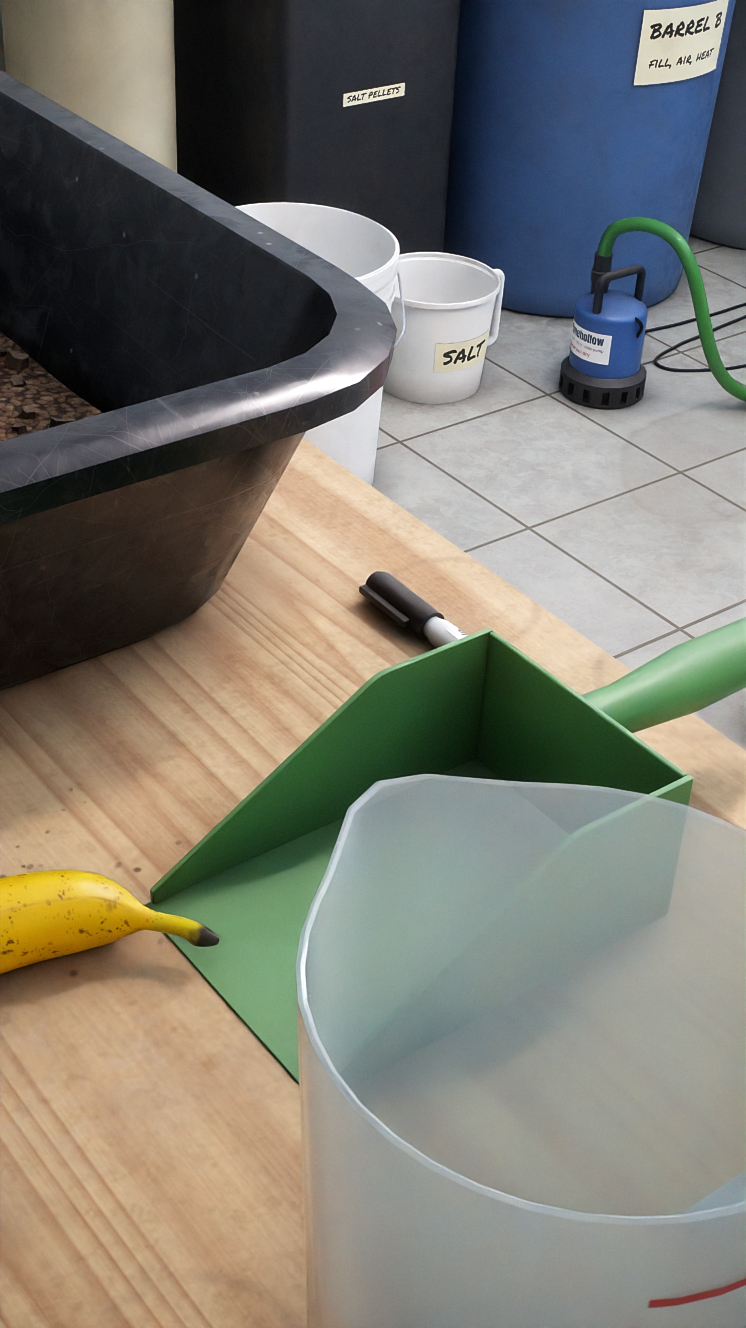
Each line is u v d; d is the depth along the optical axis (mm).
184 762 756
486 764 758
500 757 747
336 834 718
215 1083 611
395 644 837
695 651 720
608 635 2279
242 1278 548
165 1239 558
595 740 689
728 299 3195
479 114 2942
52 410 917
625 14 2770
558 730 707
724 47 2961
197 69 2797
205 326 883
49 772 747
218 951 661
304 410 727
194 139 2872
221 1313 537
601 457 2677
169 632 837
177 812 729
